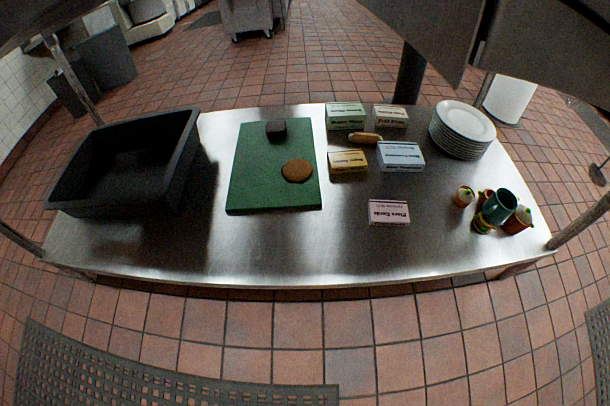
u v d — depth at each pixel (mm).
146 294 772
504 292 655
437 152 701
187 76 1828
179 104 1534
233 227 596
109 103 1785
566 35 111
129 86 1939
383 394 544
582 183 879
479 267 472
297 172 654
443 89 1455
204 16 3626
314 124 812
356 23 2497
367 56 1798
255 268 530
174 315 726
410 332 642
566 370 402
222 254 555
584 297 538
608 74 115
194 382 589
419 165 626
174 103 1555
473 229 533
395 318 676
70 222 647
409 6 228
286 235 573
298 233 574
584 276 586
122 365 606
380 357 610
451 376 534
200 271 532
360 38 2107
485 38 152
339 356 627
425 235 540
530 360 484
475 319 625
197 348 660
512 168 641
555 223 770
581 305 522
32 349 586
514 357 511
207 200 653
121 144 796
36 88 1672
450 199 593
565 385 369
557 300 577
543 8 102
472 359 549
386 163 631
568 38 112
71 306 730
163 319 717
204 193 669
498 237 509
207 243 574
